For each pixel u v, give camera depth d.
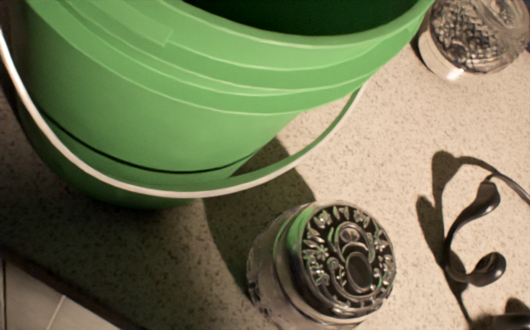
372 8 0.250
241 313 0.339
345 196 0.401
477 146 0.472
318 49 0.172
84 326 0.565
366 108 0.441
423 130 0.455
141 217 0.338
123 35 0.168
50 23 0.181
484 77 0.510
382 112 0.445
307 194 0.389
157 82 0.188
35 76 0.246
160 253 0.334
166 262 0.333
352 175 0.410
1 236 0.304
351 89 0.220
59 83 0.229
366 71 0.201
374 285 0.301
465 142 0.468
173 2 0.156
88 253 0.318
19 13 0.222
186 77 0.189
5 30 0.350
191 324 0.325
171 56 0.172
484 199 0.406
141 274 0.325
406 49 0.484
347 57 0.197
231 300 0.340
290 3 0.325
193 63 0.174
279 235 0.315
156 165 0.265
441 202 0.433
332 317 0.292
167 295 0.326
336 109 0.428
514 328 0.362
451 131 0.467
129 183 0.244
